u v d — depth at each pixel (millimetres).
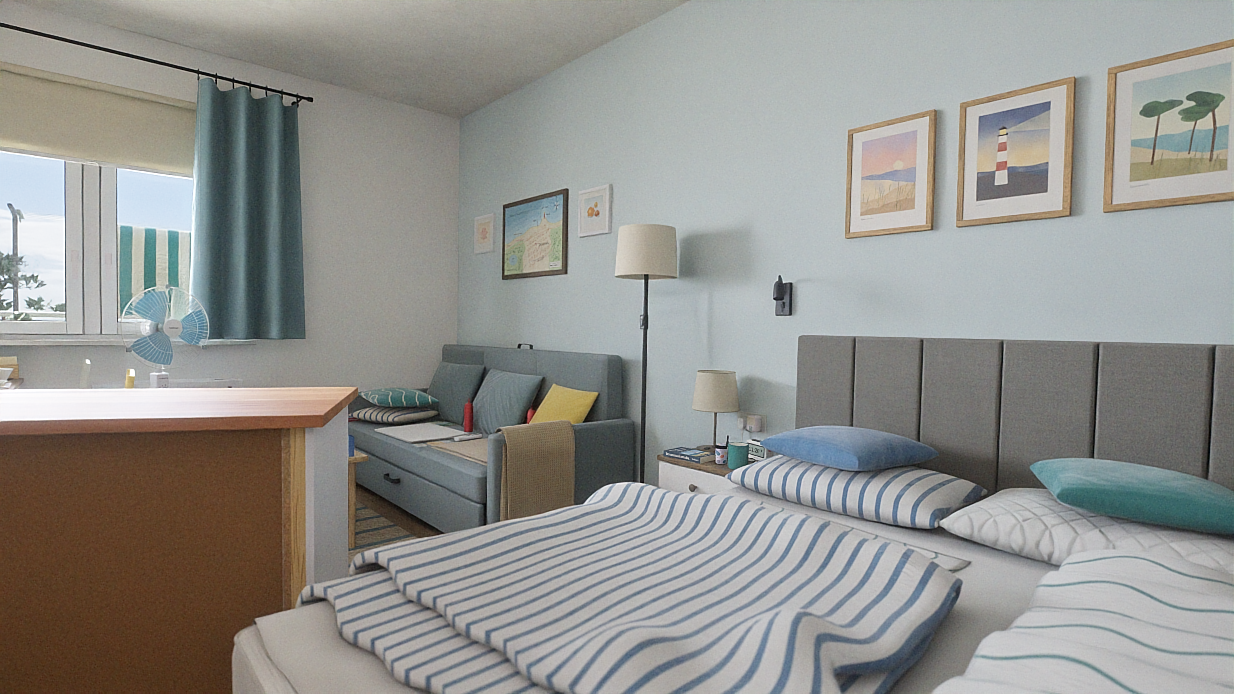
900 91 2184
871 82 2264
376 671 947
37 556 1274
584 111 3532
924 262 2130
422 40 3382
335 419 1716
